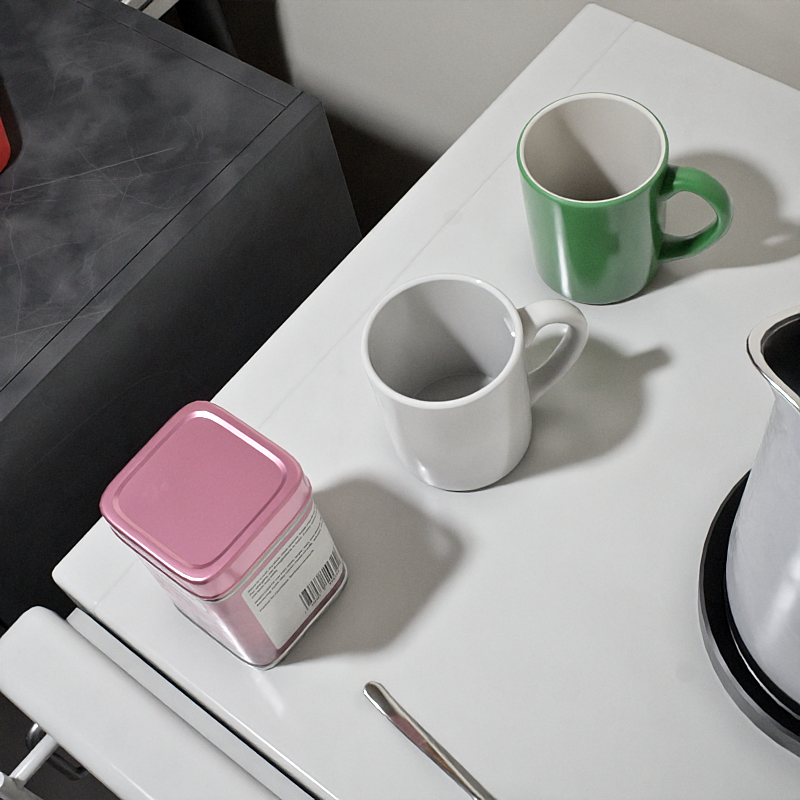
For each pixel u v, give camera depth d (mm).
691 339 753
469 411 653
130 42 854
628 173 773
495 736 657
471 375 757
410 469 729
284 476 618
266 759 697
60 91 842
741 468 708
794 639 570
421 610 698
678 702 650
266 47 1338
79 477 798
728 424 722
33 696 714
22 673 722
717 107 836
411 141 1290
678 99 844
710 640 640
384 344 701
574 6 972
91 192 792
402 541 720
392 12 1138
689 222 794
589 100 733
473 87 1145
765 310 754
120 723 698
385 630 695
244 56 1385
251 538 605
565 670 668
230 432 636
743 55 892
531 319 676
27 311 754
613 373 750
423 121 1246
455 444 679
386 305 685
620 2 935
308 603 687
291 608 674
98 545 750
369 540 723
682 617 672
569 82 866
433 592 702
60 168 807
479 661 678
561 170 775
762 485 553
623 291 763
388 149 1334
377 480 741
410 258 815
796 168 801
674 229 793
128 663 727
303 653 696
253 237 814
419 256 815
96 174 799
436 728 664
